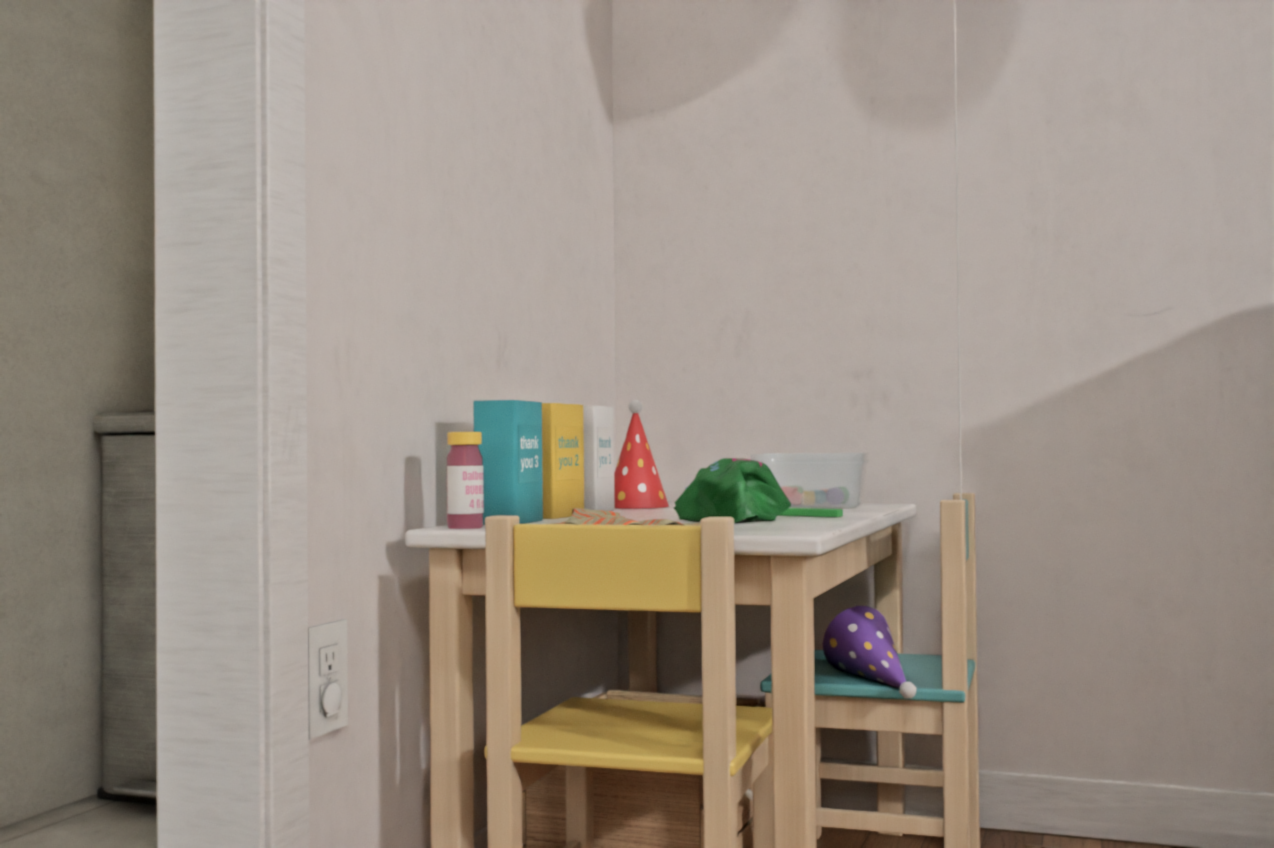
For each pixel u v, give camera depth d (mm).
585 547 1276
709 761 1227
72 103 2115
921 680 1634
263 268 1220
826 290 2003
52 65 2075
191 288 1243
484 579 1405
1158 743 1825
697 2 2083
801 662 1268
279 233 1235
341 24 1362
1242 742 1787
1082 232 1869
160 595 1252
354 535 1372
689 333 2082
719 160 2067
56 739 2063
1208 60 1811
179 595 1244
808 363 2012
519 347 1774
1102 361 1857
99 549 2158
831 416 1998
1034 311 1891
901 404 1959
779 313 2029
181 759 1241
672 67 2097
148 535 2071
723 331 2062
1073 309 1872
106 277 2182
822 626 2000
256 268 1216
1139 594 1836
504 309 1730
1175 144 1825
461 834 1407
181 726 1242
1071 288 1873
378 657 1414
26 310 2018
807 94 2016
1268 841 1766
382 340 1432
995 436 1909
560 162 1920
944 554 1574
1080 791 1854
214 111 1235
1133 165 1845
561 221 1921
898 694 1586
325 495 1321
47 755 2045
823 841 1848
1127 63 1849
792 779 1270
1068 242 1875
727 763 1222
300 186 1269
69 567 2095
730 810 1222
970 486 1922
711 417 2067
